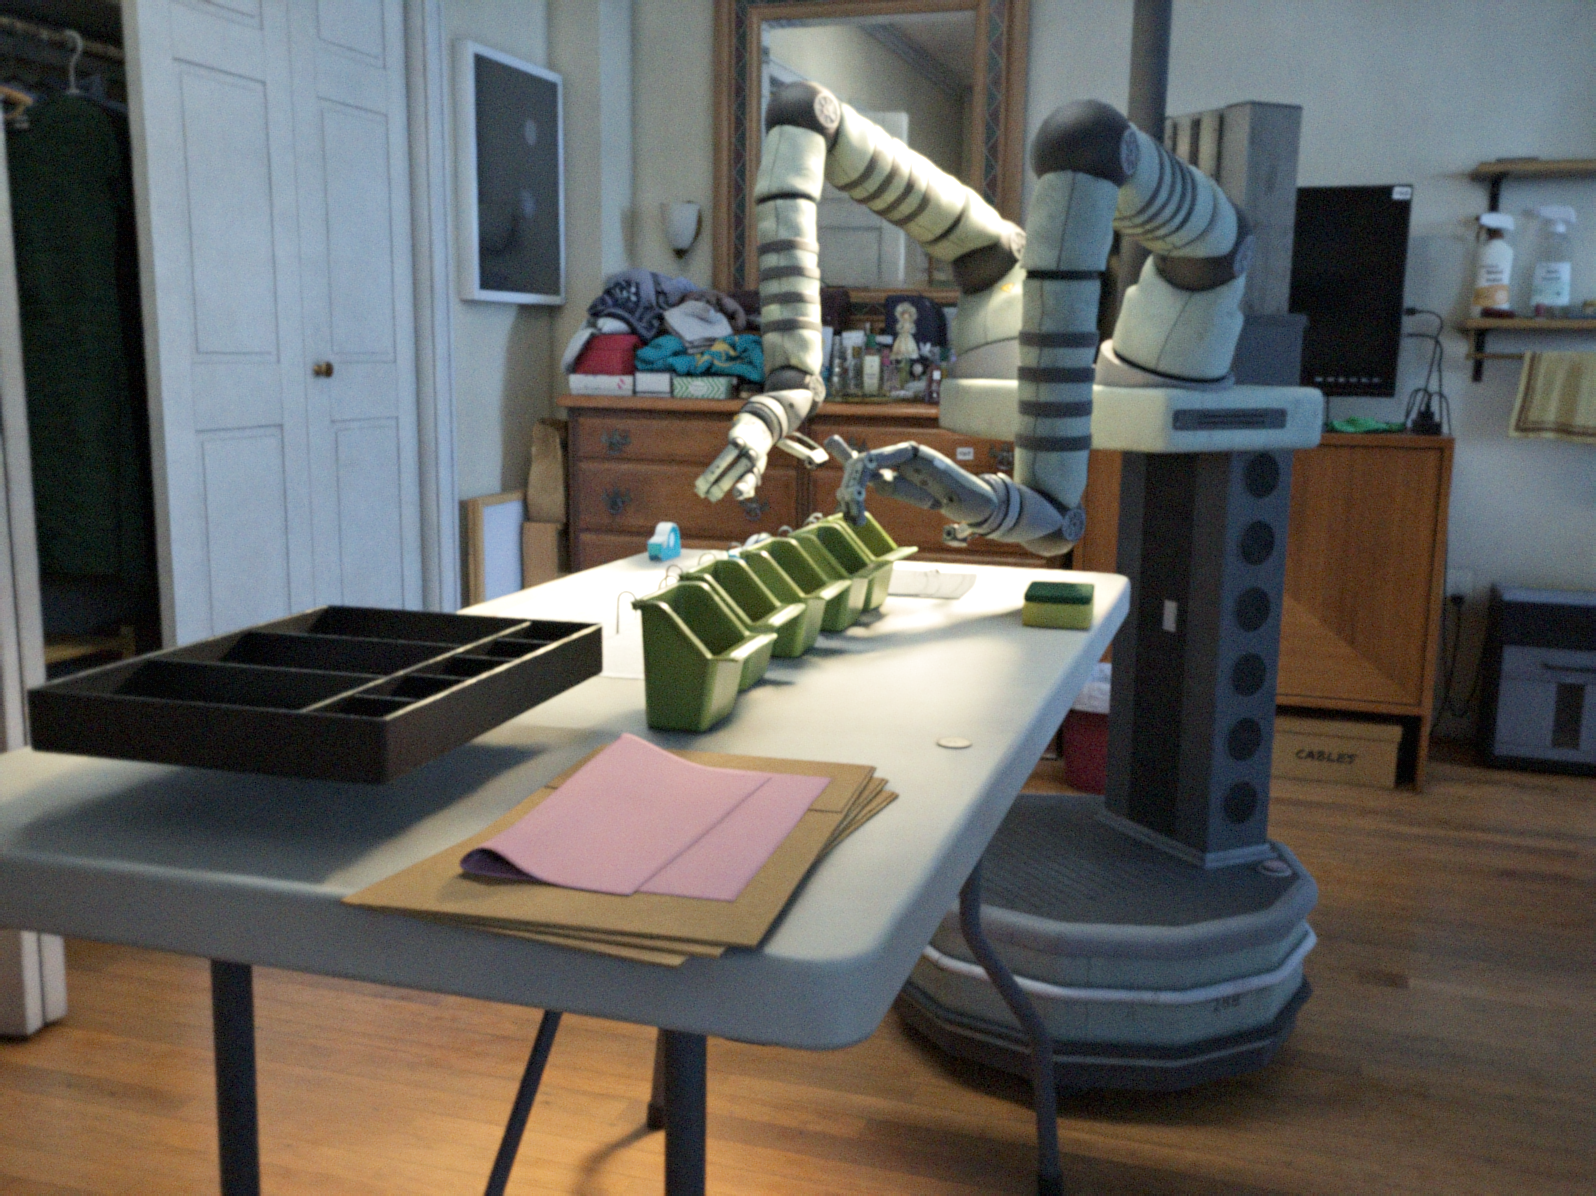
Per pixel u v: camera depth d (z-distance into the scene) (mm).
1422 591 3439
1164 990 1983
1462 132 3754
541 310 4265
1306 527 3491
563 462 4067
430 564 3830
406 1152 1903
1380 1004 2379
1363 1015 2338
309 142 3296
